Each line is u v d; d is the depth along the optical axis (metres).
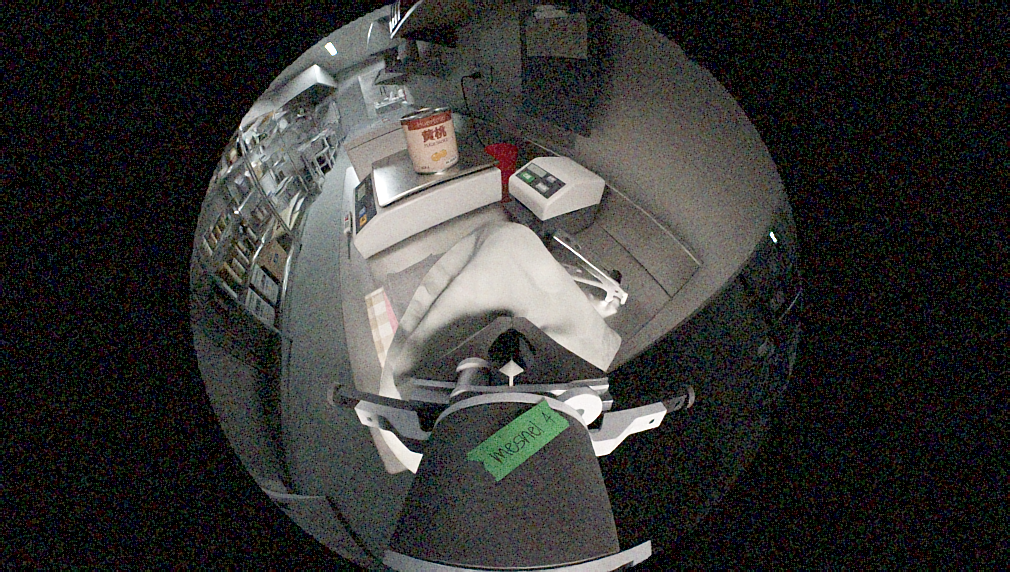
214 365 0.382
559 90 0.297
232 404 0.434
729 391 0.766
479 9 0.208
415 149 0.330
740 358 0.860
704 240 0.240
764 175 0.073
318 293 1.379
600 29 0.129
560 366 0.095
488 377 0.080
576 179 0.306
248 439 0.412
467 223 0.448
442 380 0.088
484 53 0.401
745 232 0.156
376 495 0.666
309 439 0.788
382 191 0.359
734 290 1.175
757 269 0.912
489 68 0.433
